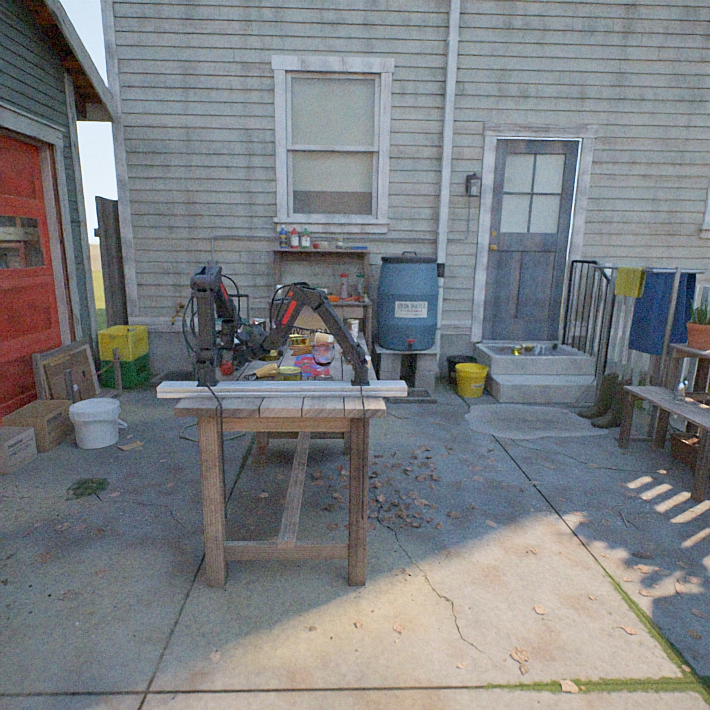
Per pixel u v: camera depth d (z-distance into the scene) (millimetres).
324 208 5192
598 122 4611
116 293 4764
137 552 2119
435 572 2018
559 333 5087
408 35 4397
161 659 1576
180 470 2892
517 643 1661
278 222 4719
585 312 5030
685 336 3413
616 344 4481
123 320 4925
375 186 4735
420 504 2533
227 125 4518
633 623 1758
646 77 4541
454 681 1512
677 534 2315
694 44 4486
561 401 4256
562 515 2465
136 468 2909
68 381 3447
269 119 4523
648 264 4932
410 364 4833
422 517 2422
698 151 4699
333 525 2332
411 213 4749
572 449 3281
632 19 4431
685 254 4920
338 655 1602
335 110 4630
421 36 4402
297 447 2752
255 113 4502
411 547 2184
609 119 4611
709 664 1588
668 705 1443
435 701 1444
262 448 3091
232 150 4569
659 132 4652
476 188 4717
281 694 1459
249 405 1666
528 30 4425
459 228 4793
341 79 4507
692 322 3112
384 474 2880
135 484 2716
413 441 3376
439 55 4448
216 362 1744
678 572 2041
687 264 4945
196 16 4311
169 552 2122
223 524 1882
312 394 1765
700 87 4569
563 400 4255
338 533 2282
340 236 4745
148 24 4316
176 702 1429
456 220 4783
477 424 3713
